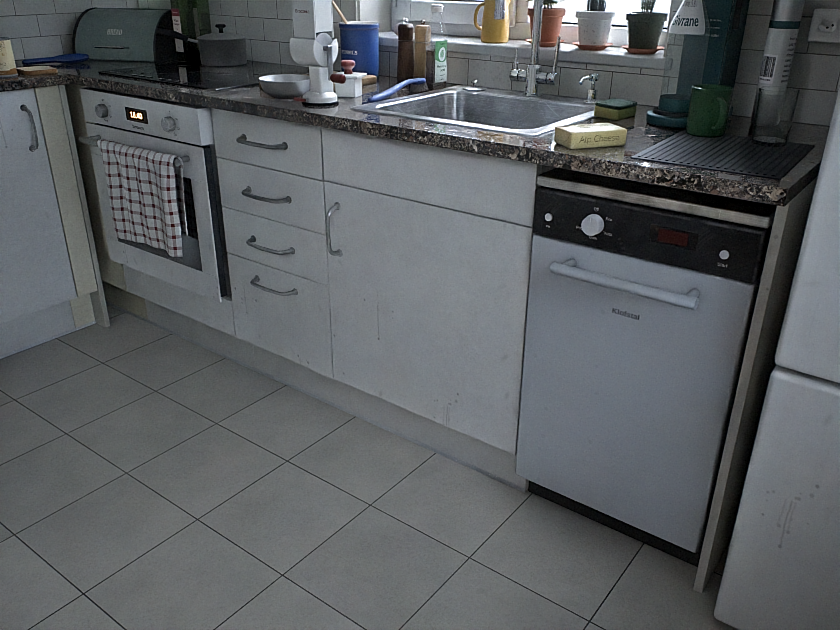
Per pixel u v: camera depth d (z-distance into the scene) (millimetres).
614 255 1456
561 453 1705
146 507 1861
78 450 2076
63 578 1645
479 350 1767
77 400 2313
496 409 1798
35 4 2707
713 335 1387
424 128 1623
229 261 2259
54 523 1806
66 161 2488
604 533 1785
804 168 1320
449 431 2017
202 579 1644
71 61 2602
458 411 1879
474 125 1636
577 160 1405
